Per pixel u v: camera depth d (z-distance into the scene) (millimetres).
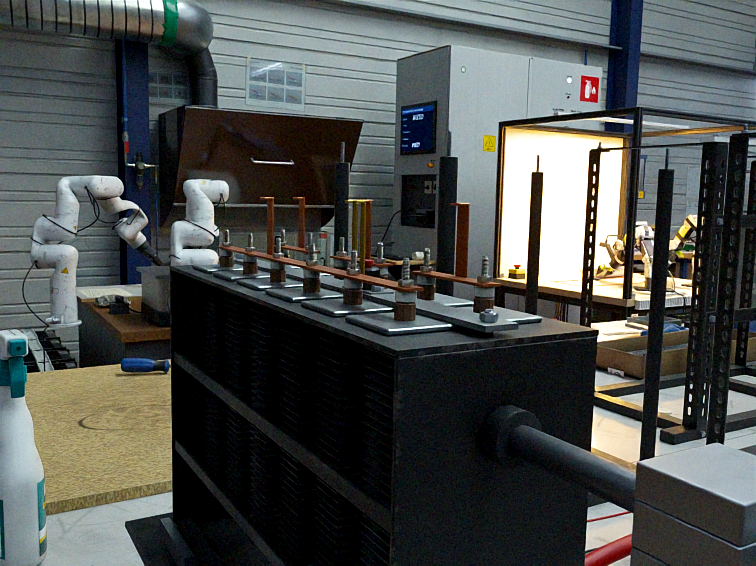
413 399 315
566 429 365
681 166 7051
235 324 566
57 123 4245
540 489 360
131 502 1013
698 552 229
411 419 316
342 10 5072
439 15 5468
